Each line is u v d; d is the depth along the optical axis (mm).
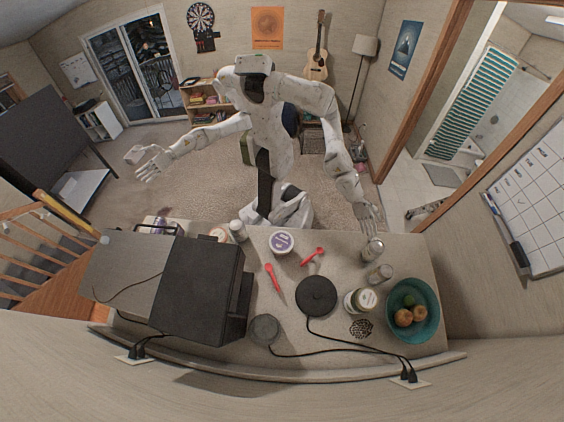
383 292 656
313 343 557
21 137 839
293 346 552
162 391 242
